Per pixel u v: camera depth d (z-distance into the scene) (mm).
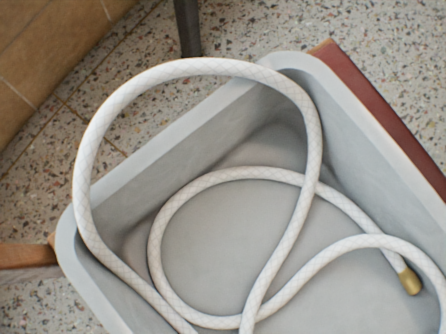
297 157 478
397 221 415
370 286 450
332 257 433
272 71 374
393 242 408
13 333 881
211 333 443
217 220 466
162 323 418
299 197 455
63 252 355
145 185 396
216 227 464
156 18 1024
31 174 952
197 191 461
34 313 891
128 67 1000
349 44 1007
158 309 427
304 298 449
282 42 1009
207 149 427
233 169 464
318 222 464
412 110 974
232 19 1022
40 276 471
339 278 453
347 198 460
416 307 444
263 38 1011
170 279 454
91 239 360
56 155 960
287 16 1023
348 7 1028
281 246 448
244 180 474
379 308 445
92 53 1008
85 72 999
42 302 896
